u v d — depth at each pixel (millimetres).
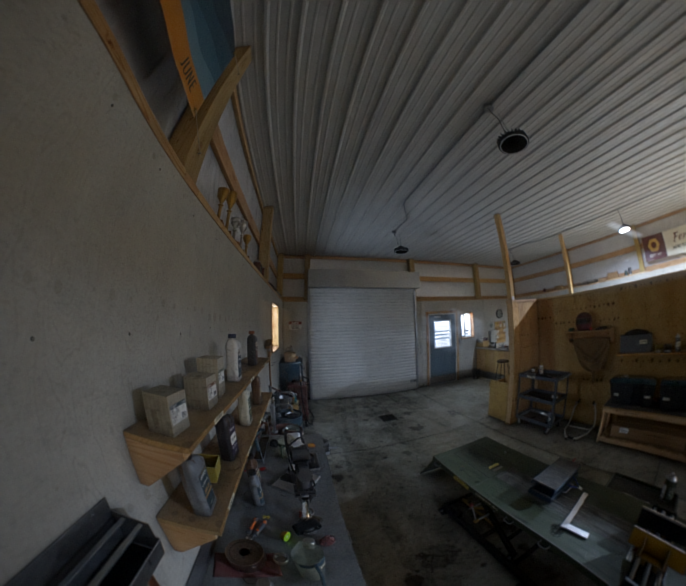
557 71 724
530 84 970
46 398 107
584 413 1908
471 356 6219
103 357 289
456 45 850
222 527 304
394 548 942
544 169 1998
